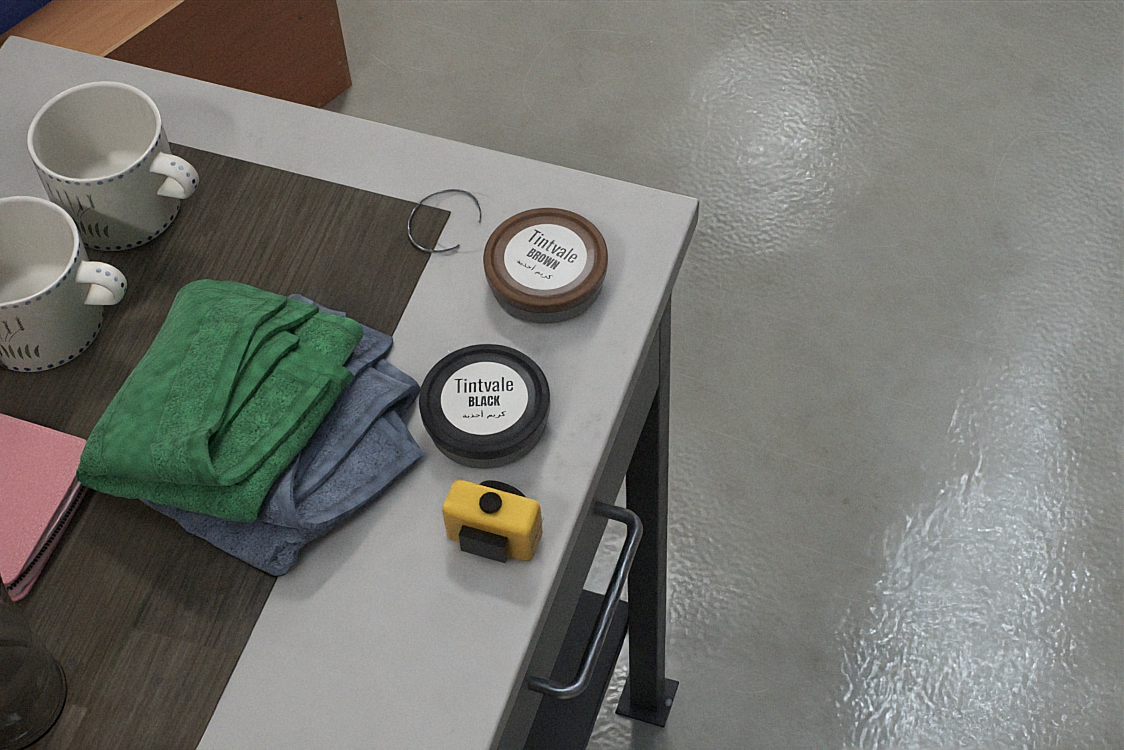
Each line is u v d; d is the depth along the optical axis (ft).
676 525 6.889
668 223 4.328
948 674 6.530
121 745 3.636
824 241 7.606
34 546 3.794
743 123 7.971
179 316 4.029
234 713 3.672
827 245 7.595
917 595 6.704
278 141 4.498
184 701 3.684
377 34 8.318
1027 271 7.495
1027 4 8.318
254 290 4.132
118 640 3.762
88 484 3.867
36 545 3.799
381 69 8.199
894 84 8.073
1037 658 6.555
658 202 4.363
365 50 8.265
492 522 3.751
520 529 3.739
